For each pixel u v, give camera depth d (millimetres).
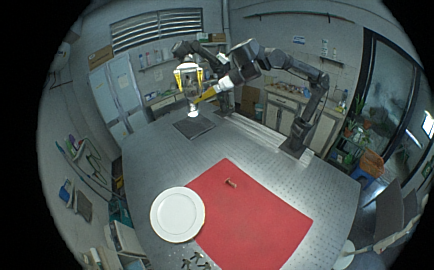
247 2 1313
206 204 470
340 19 614
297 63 329
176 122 994
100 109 928
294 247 302
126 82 1094
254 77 328
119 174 1486
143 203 441
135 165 627
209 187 535
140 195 472
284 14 1132
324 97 1478
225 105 962
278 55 288
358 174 1121
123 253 354
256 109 2239
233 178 571
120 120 1242
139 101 1366
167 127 954
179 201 467
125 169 594
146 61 1409
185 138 823
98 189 805
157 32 1250
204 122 953
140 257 459
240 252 313
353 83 1034
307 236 326
